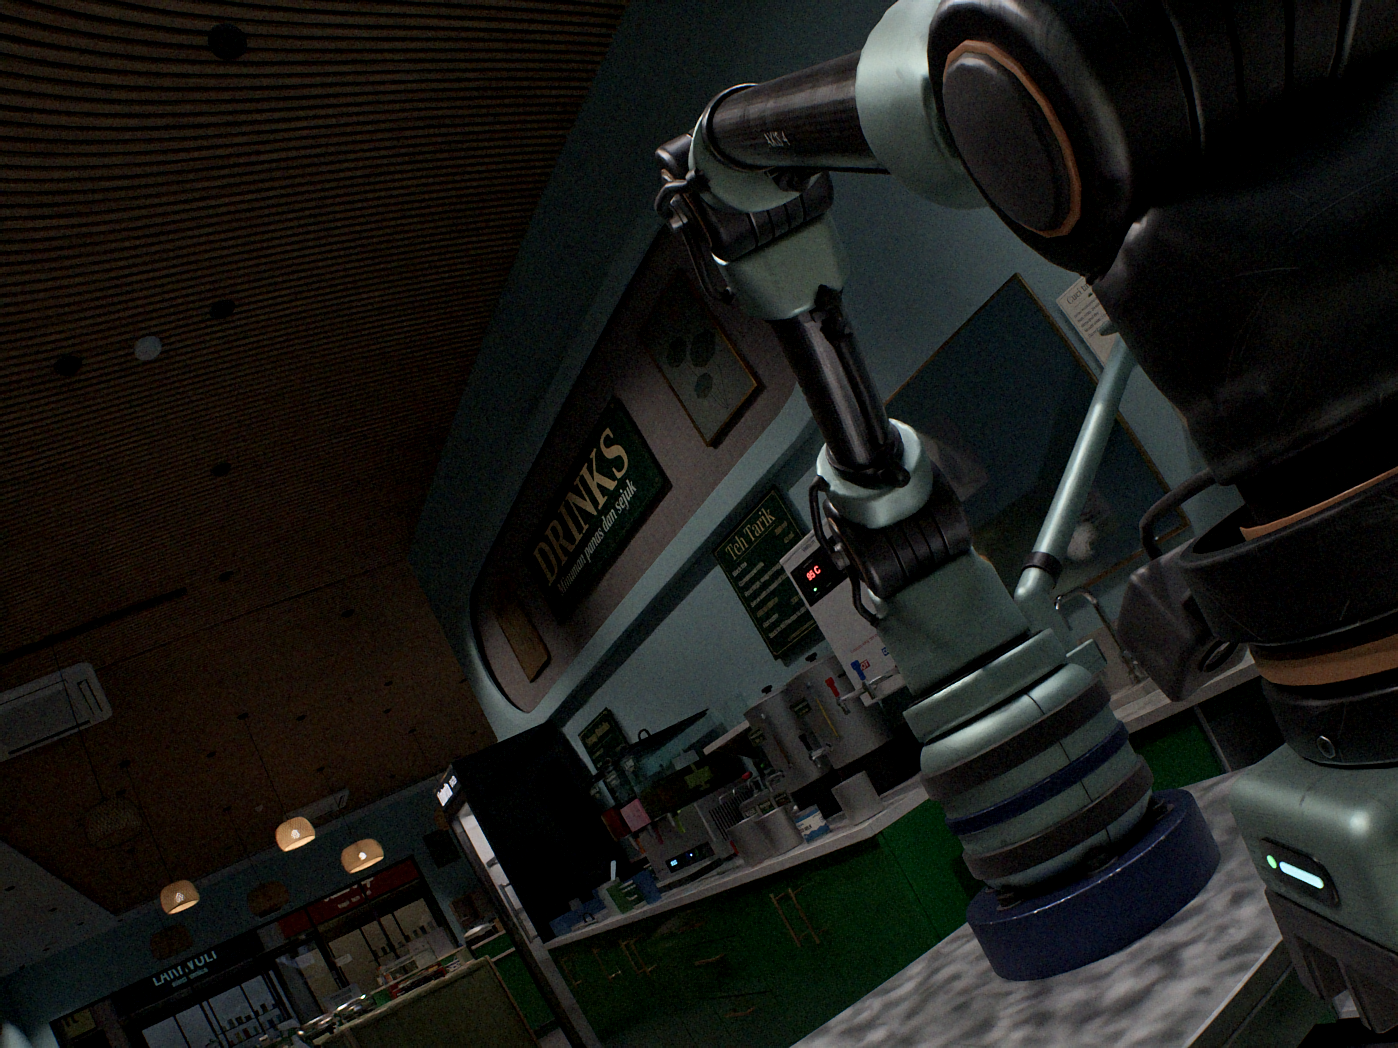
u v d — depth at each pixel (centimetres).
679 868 366.9
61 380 266.1
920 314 218.6
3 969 961.2
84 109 191.1
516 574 460.2
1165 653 17.2
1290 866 10.3
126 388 292.4
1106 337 180.3
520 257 352.9
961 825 55.7
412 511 532.2
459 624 551.8
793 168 28.4
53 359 255.7
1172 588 16.9
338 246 291.5
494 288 370.0
